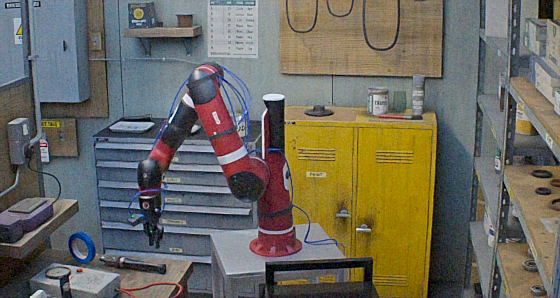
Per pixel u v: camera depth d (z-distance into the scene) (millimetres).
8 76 4039
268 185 2785
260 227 2832
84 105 4188
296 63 3914
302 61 3906
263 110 4040
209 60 4018
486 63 3773
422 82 3715
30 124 2597
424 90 3738
